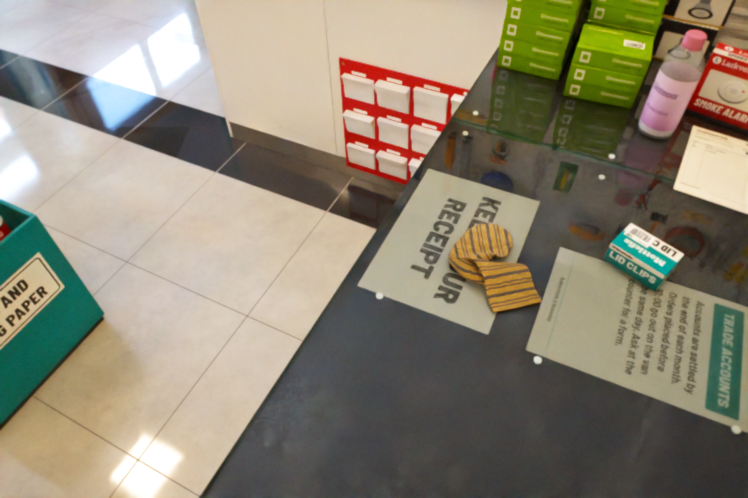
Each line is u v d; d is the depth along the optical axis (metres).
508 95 1.163
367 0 1.844
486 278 0.805
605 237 0.897
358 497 0.641
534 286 0.836
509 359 0.755
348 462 0.668
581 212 0.935
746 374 0.731
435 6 1.748
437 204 0.952
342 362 0.757
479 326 0.790
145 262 2.205
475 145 1.056
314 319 2.015
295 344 1.947
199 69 3.138
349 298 0.827
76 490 1.626
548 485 0.645
